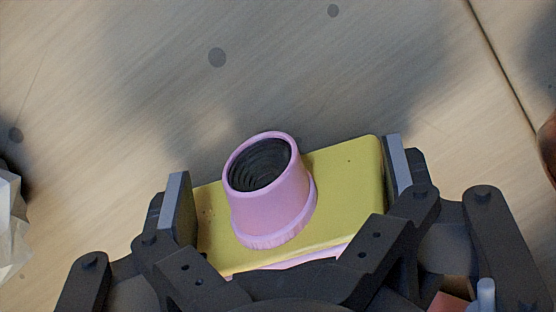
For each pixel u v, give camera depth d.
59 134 0.313
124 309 0.252
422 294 0.246
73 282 0.243
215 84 0.299
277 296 0.222
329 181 0.294
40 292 0.354
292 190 0.278
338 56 0.291
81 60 0.296
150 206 0.285
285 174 0.275
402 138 0.307
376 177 0.288
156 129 0.310
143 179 0.322
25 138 0.314
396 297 0.213
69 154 0.317
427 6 0.280
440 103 0.299
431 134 0.306
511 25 0.282
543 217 0.323
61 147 0.315
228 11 0.284
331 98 0.300
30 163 0.320
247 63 0.294
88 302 0.233
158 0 0.283
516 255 0.217
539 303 0.200
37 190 0.326
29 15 0.288
